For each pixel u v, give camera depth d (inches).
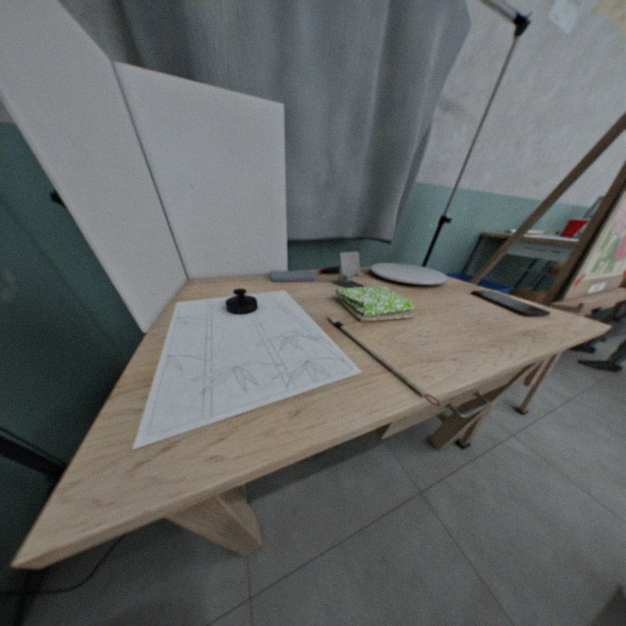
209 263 21.62
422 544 22.70
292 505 25.15
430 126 29.59
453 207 47.19
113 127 11.90
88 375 29.63
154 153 15.55
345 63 21.15
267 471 6.62
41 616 17.65
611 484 28.97
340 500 25.82
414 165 32.32
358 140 26.30
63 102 8.52
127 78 13.20
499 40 31.39
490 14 29.13
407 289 22.38
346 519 24.24
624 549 23.14
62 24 9.07
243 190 19.01
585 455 32.48
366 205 32.03
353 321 15.02
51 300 26.14
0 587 16.54
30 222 24.31
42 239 25.50
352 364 10.67
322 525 23.67
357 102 23.96
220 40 17.02
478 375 10.42
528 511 25.78
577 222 46.64
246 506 16.59
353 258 21.66
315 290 20.61
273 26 18.26
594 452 32.99
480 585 20.34
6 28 6.63
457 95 33.70
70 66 9.20
